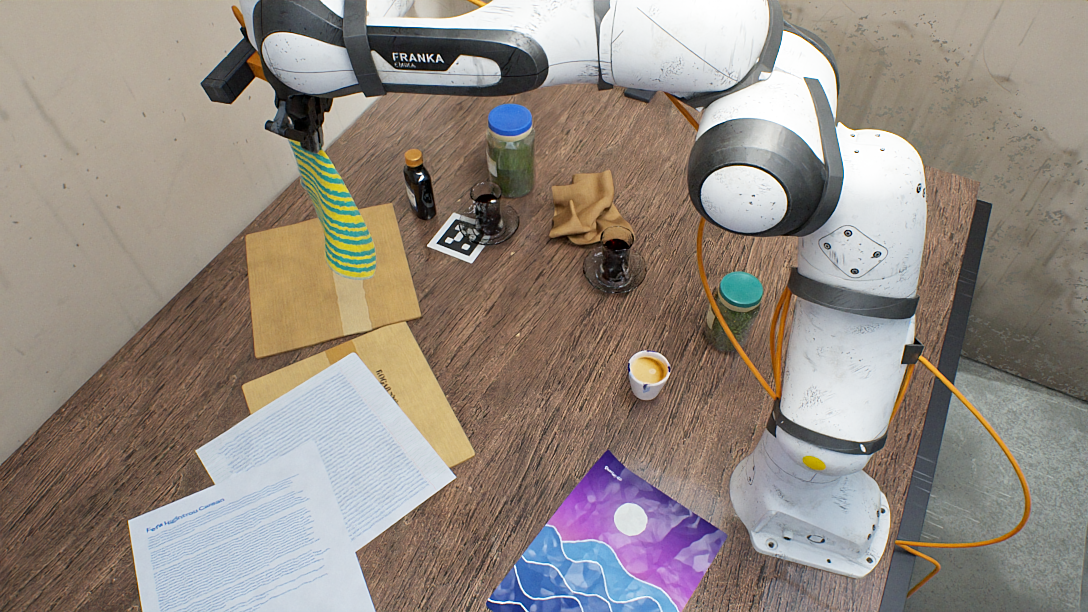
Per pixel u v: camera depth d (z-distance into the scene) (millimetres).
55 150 1092
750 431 1169
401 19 608
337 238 1026
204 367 1251
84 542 1068
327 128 1630
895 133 1779
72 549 1062
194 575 1038
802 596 1014
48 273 1154
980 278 1952
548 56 603
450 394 1215
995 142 1678
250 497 1105
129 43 1135
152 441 1167
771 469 975
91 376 1301
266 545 1061
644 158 1559
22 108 1026
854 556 1027
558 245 1412
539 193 1498
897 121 1755
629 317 1307
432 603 1013
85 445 1163
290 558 1049
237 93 835
